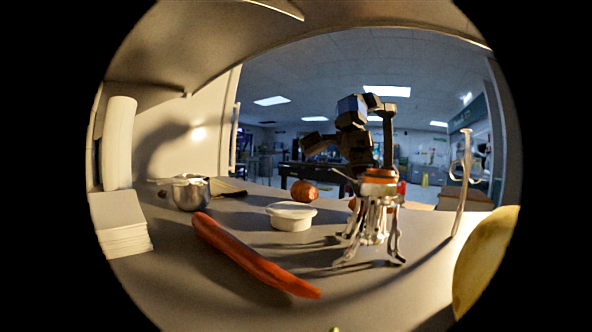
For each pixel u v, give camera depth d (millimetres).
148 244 84
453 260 93
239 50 254
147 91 270
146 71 197
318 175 2711
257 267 105
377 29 1375
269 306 78
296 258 150
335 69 2832
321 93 4332
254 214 266
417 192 4736
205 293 73
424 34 1072
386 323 53
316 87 3914
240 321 57
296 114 7151
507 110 536
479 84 1234
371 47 1849
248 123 9753
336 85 3654
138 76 195
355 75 2963
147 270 59
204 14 118
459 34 75
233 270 114
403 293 79
